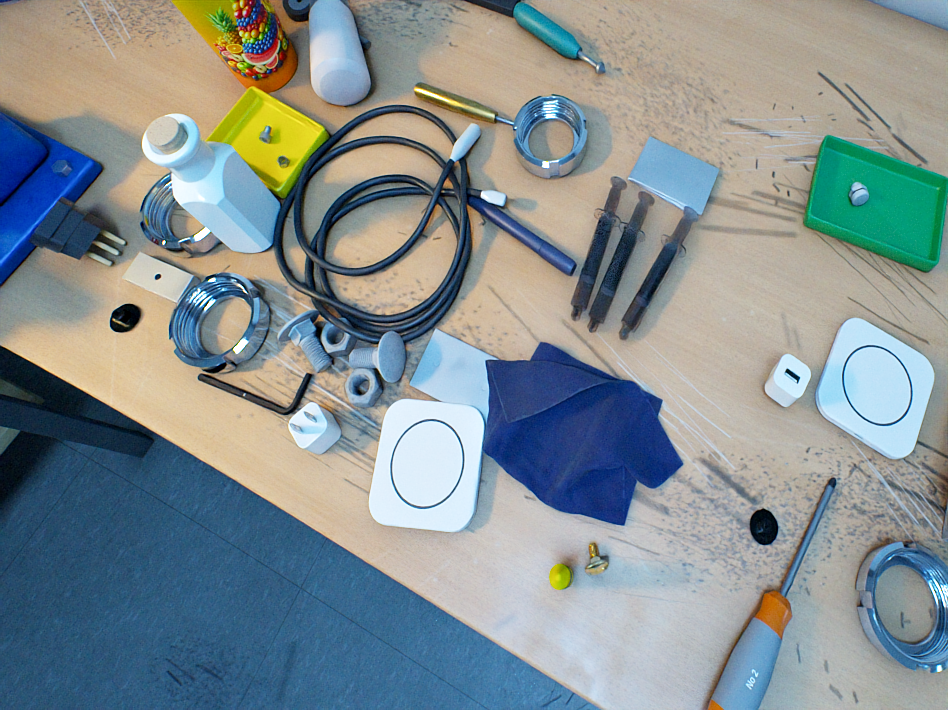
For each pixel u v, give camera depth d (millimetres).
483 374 509
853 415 494
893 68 635
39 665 1225
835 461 491
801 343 526
